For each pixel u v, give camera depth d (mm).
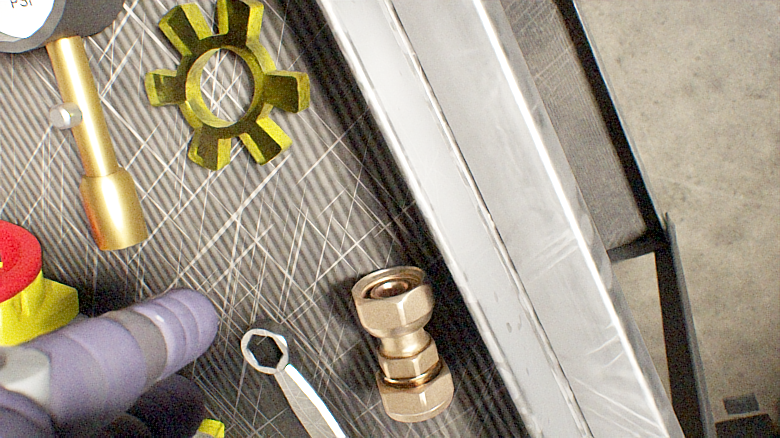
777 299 1036
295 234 226
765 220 996
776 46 904
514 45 203
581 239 208
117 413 98
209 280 246
